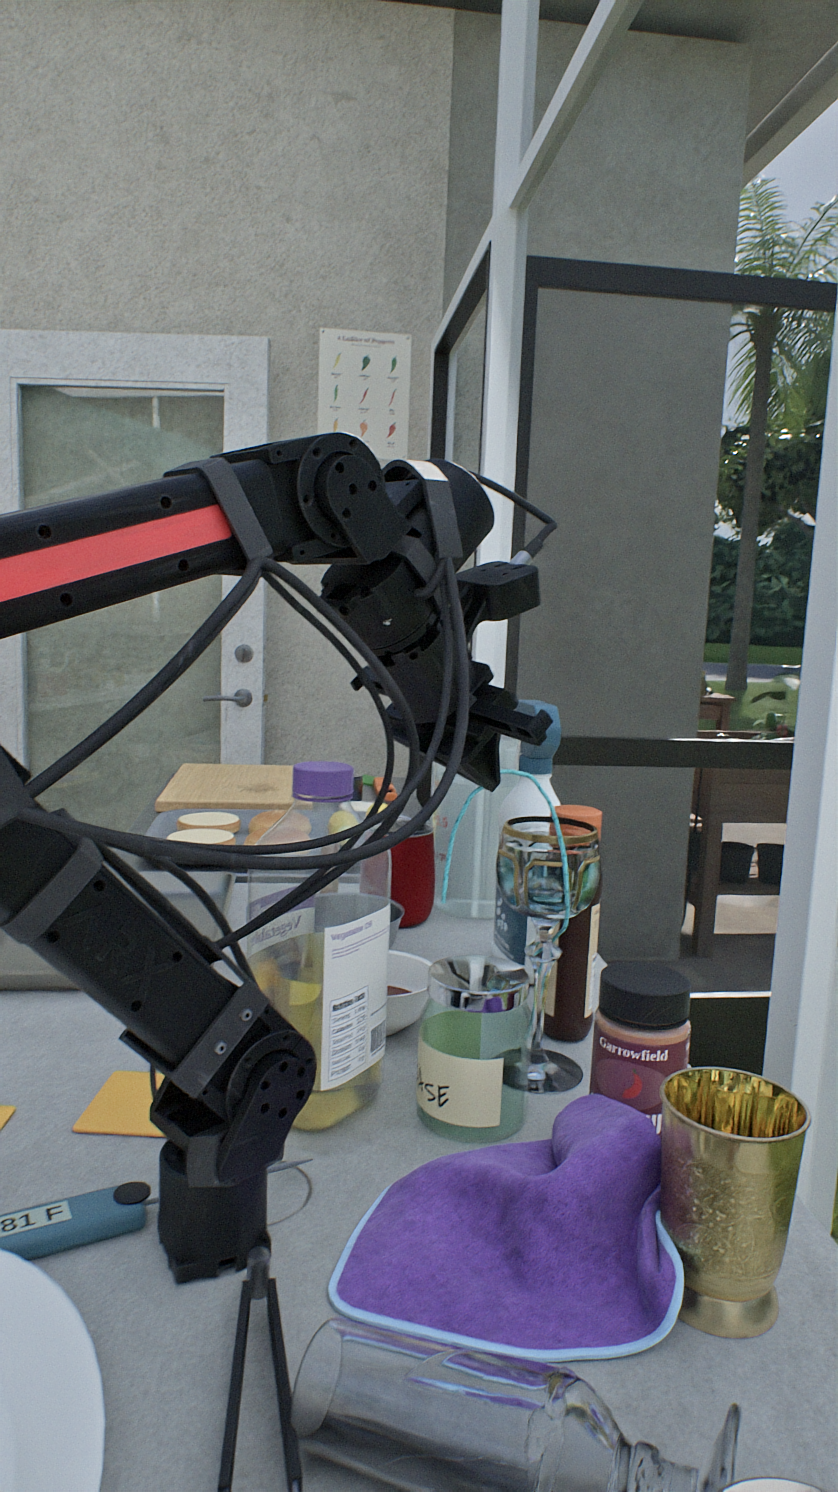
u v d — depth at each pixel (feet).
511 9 6.604
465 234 10.237
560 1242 1.732
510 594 2.028
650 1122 1.850
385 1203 1.928
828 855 2.528
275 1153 1.738
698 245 10.550
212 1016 1.658
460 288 8.374
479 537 1.939
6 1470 1.319
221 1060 1.669
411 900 3.609
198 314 10.031
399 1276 1.729
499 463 7.044
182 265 9.943
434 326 10.336
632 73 10.205
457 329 9.104
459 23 9.928
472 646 7.373
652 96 10.264
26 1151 2.105
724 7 9.953
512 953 3.161
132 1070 2.482
